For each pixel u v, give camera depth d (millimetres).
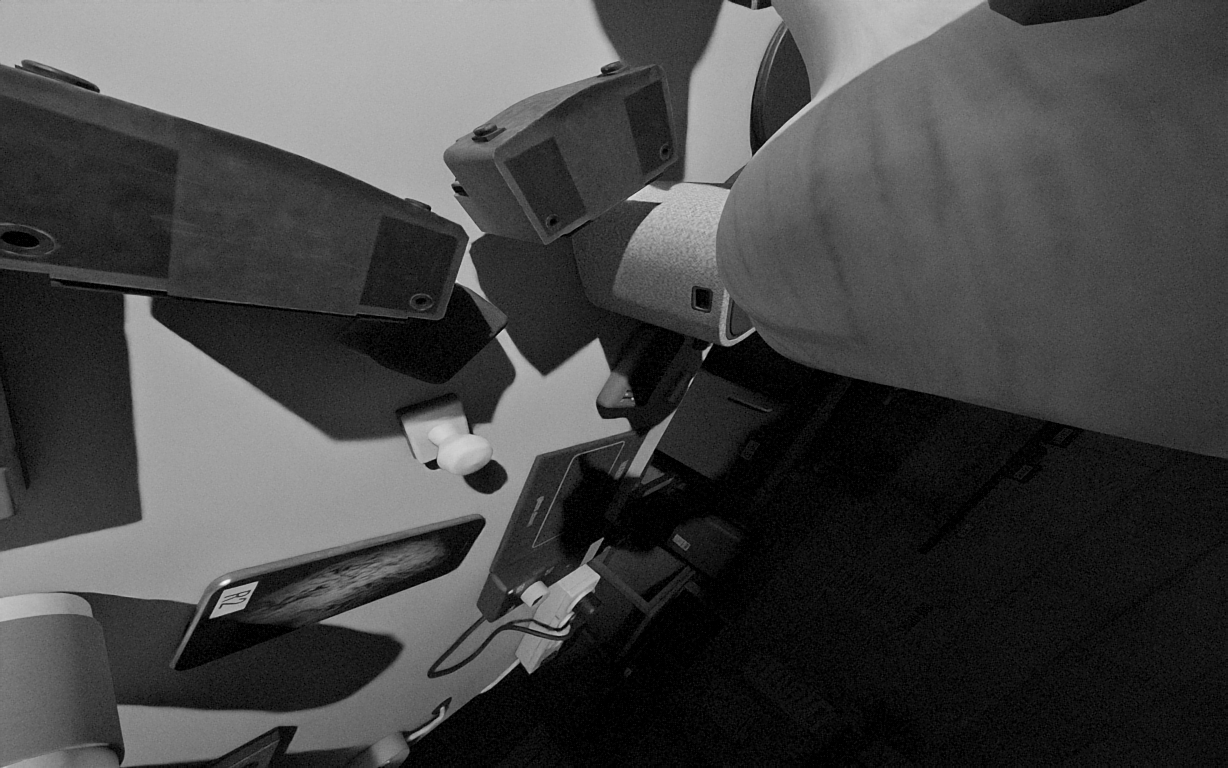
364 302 99
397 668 334
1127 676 1304
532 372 246
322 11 105
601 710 2402
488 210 132
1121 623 1309
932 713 1643
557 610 483
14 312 96
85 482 124
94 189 62
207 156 68
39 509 119
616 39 166
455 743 2135
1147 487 1265
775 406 1445
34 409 108
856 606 1807
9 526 117
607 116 119
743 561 2157
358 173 129
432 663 377
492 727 2249
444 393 206
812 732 1954
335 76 113
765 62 234
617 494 486
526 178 112
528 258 196
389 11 114
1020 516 1454
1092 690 1355
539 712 2384
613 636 2807
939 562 1611
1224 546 1176
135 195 65
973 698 1557
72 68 84
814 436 1423
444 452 179
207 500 152
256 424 149
